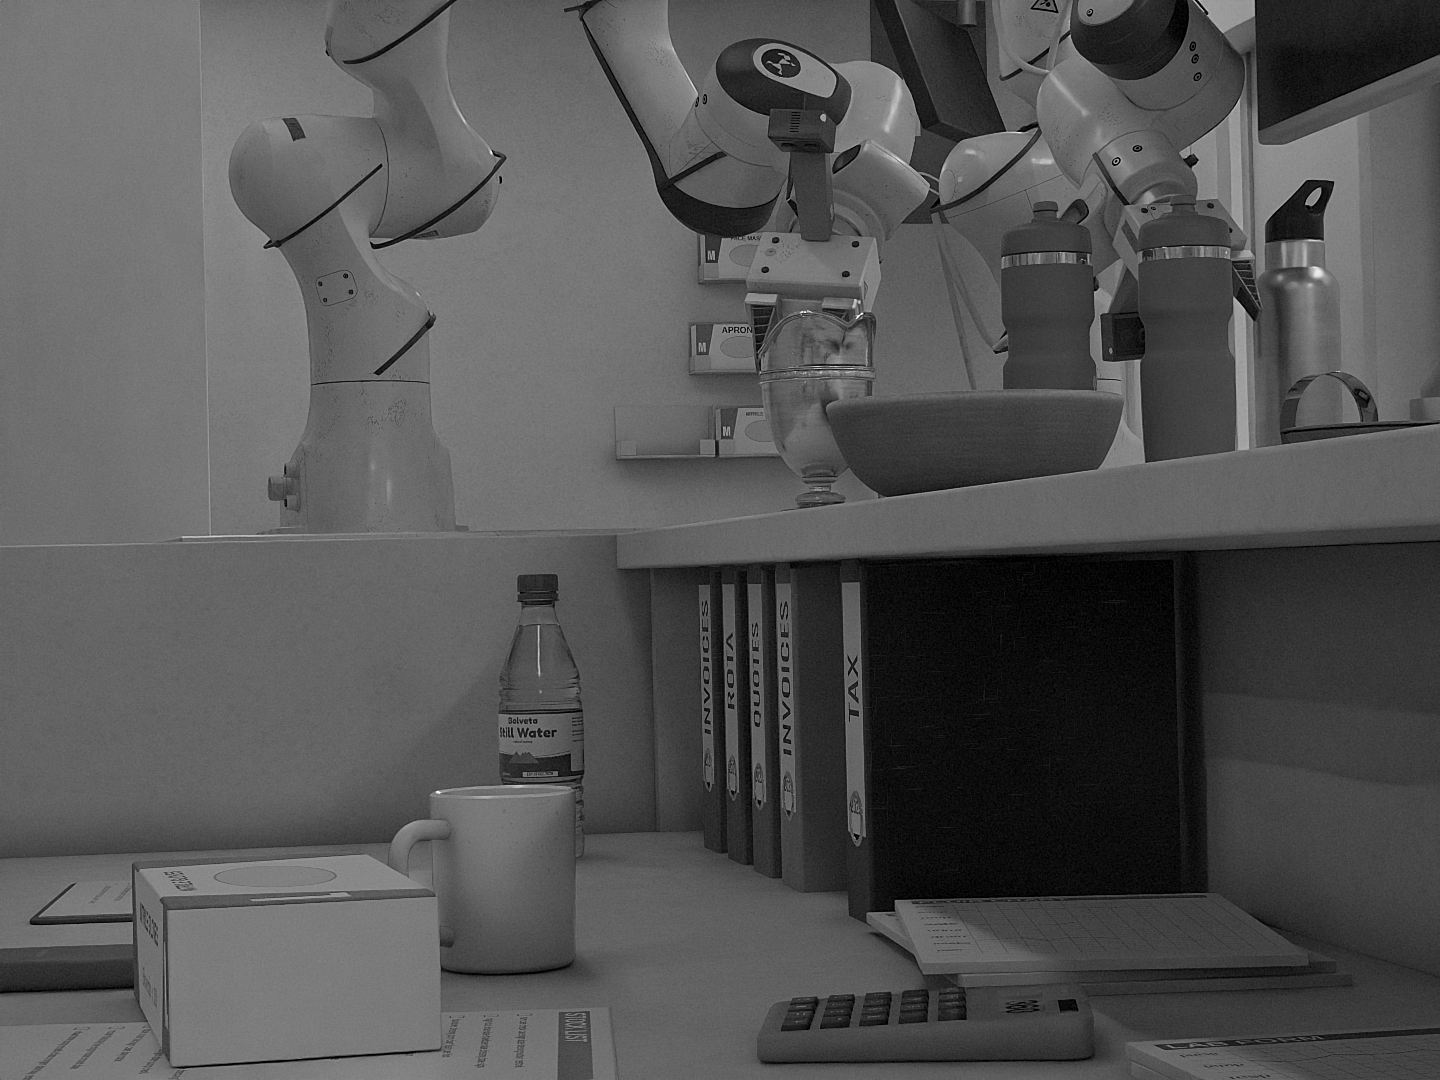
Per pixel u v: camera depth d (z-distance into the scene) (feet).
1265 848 5.380
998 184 8.882
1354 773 4.968
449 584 7.634
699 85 24.228
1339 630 5.019
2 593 7.405
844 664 5.652
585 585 7.706
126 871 6.913
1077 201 7.868
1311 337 7.706
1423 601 4.681
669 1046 4.123
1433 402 7.270
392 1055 4.093
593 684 7.705
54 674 7.427
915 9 22.015
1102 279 23.803
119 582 7.464
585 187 24.017
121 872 6.891
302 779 7.547
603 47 7.690
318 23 23.606
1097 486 3.693
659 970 4.931
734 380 24.235
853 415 5.707
